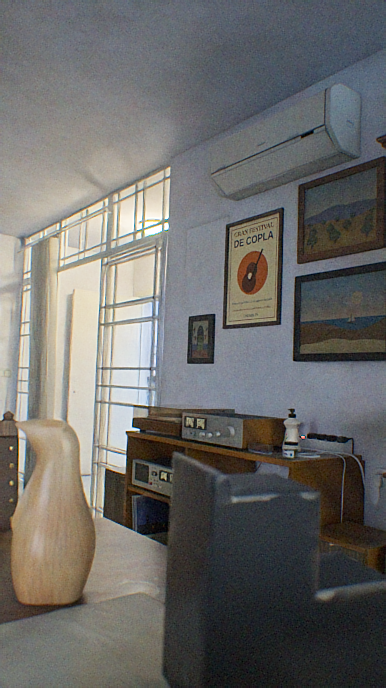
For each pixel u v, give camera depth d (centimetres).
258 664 49.2
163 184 362.0
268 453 208.1
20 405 544.6
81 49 235.4
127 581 83.5
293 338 253.0
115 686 54.6
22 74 256.7
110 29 221.1
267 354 269.2
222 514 47.8
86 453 588.1
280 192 269.4
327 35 219.8
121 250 388.3
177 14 210.5
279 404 260.6
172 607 54.8
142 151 339.9
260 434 221.9
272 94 266.8
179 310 331.0
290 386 255.8
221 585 47.7
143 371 637.3
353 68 238.6
